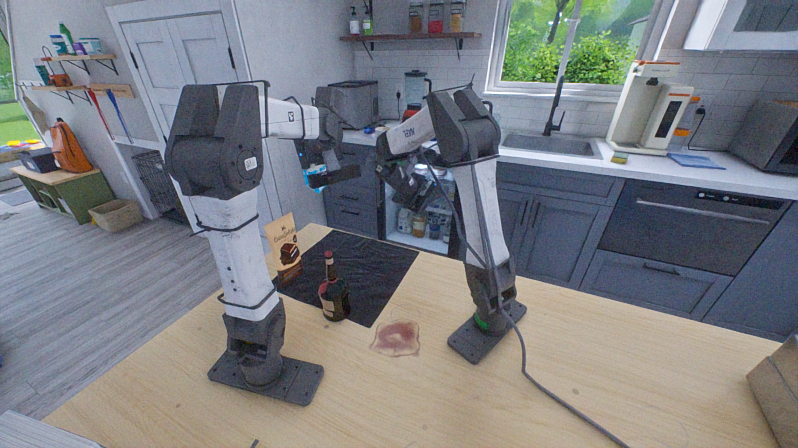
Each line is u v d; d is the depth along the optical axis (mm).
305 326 615
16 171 2854
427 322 620
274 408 473
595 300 665
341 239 894
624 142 1667
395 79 2251
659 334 583
